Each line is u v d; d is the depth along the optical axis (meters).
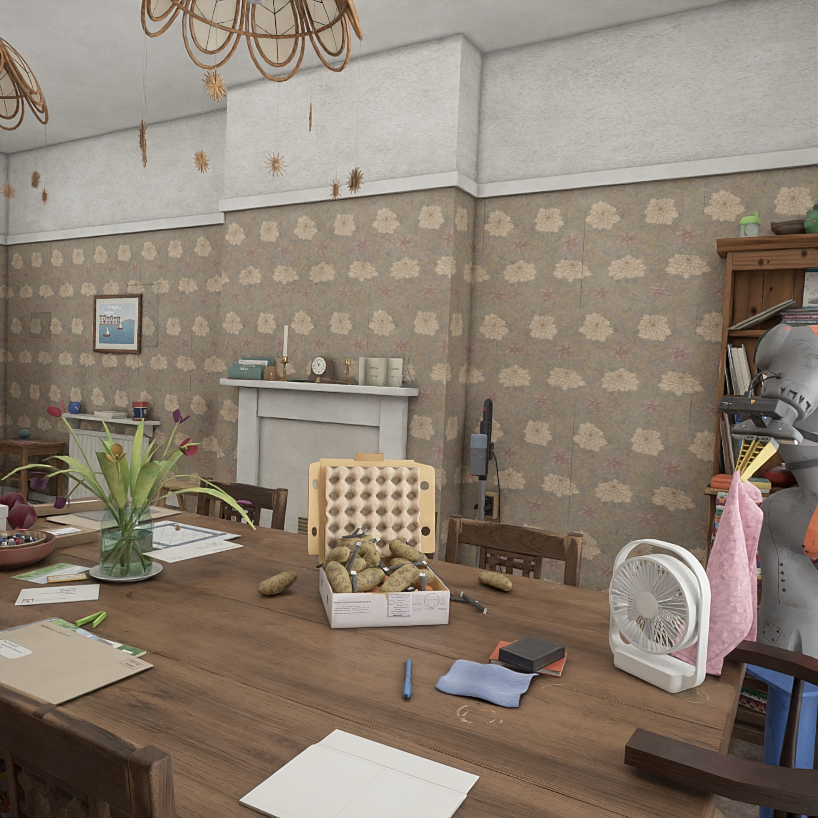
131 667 1.183
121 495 1.642
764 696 2.526
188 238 4.703
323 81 3.805
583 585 3.399
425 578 1.544
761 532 1.793
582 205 3.357
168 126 4.776
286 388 3.797
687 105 3.111
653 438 3.218
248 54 3.714
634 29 3.218
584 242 3.356
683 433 3.152
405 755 0.956
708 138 3.071
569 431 3.416
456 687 1.156
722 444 2.836
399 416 3.555
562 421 3.432
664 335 3.183
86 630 1.357
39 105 2.062
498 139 3.567
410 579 1.491
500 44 3.484
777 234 2.868
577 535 1.844
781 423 1.308
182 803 0.833
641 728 1.063
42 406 5.573
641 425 3.243
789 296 2.893
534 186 3.452
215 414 4.616
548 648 1.279
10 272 5.750
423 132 3.503
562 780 0.915
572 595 1.711
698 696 1.182
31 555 1.736
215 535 2.147
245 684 1.154
